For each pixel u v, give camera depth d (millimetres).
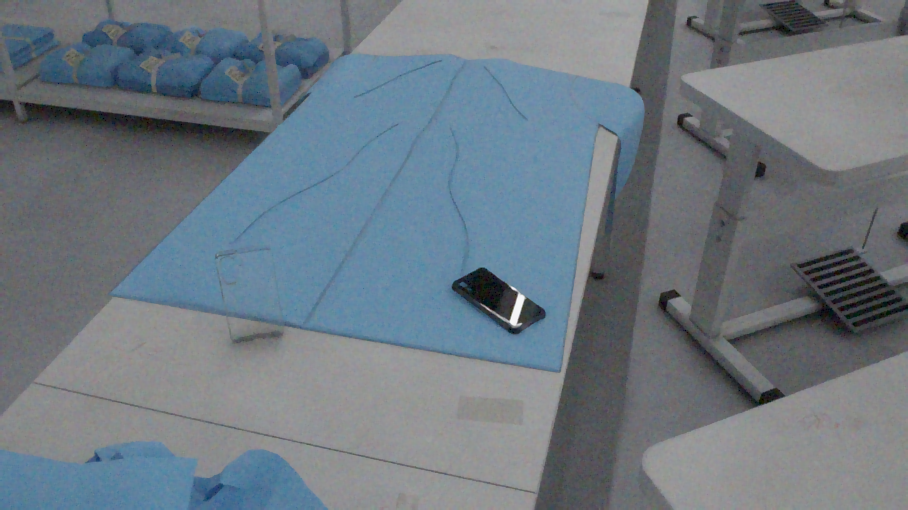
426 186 1650
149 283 1387
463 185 1655
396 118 1892
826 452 1091
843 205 2386
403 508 1019
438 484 1050
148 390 1184
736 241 2173
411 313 1326
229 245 1480
